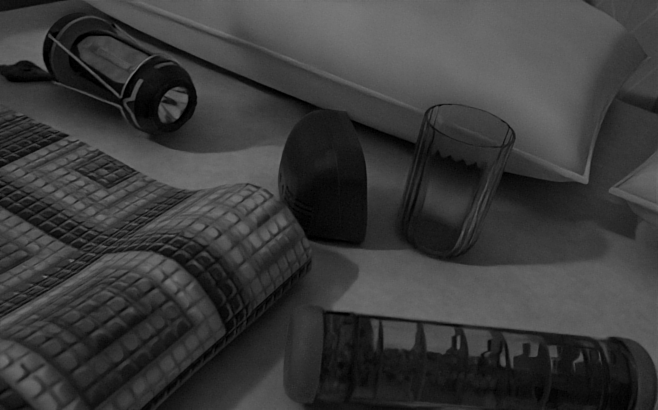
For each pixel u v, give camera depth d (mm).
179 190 468
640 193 503
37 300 346
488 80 559
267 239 405
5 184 447
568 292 499
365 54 590
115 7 712
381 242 505
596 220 590
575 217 589
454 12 620
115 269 355
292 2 628
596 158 700
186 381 365
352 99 612
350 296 446
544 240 551
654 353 451
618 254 549
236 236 391
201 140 594
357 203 466
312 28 612
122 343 315
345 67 601
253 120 644
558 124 534
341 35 598
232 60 669
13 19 748
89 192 454
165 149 568
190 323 345
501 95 552
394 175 595
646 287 516
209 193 438
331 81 612
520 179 630
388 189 573
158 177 531
